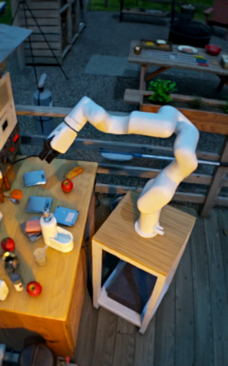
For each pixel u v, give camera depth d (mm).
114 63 5047
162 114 1096
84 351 1931
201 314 2133
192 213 2803
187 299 2217
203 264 2431
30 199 1666
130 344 1975
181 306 2178
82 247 1665
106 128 1229
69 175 1813
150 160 3295
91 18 7137
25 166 1877
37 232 1519
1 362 1715
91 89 4357
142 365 1875
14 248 1468
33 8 4170
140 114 1110
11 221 1581
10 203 1666
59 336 1480
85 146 2367
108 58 5199
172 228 1575
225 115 1945
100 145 2345
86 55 5289
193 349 1952
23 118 3786
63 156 3288
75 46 5618
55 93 4250
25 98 4143
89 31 6330
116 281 2037
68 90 4319
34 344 1358
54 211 1640
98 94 4257
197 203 2892
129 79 4636
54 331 1428
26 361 1297
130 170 2496
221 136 3684
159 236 1538
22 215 1612
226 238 2617
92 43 5759
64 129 1192
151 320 2100
